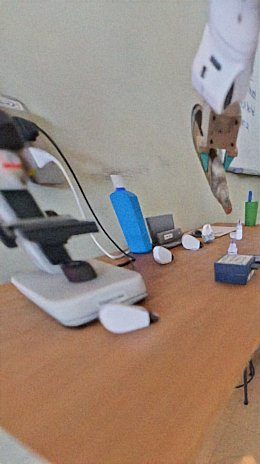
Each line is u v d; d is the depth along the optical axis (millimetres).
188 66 677
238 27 246
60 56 408
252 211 914
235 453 872
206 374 200
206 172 445
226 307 312
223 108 296
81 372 206
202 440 163
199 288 374
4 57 349
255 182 1484
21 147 194
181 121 723
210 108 323
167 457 139
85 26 426
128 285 290
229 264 361
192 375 199
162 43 578
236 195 1282
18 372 208
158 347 236
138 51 530
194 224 986
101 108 498
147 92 584
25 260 461
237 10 235
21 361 221
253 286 376
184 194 857
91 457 140
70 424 160
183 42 634
